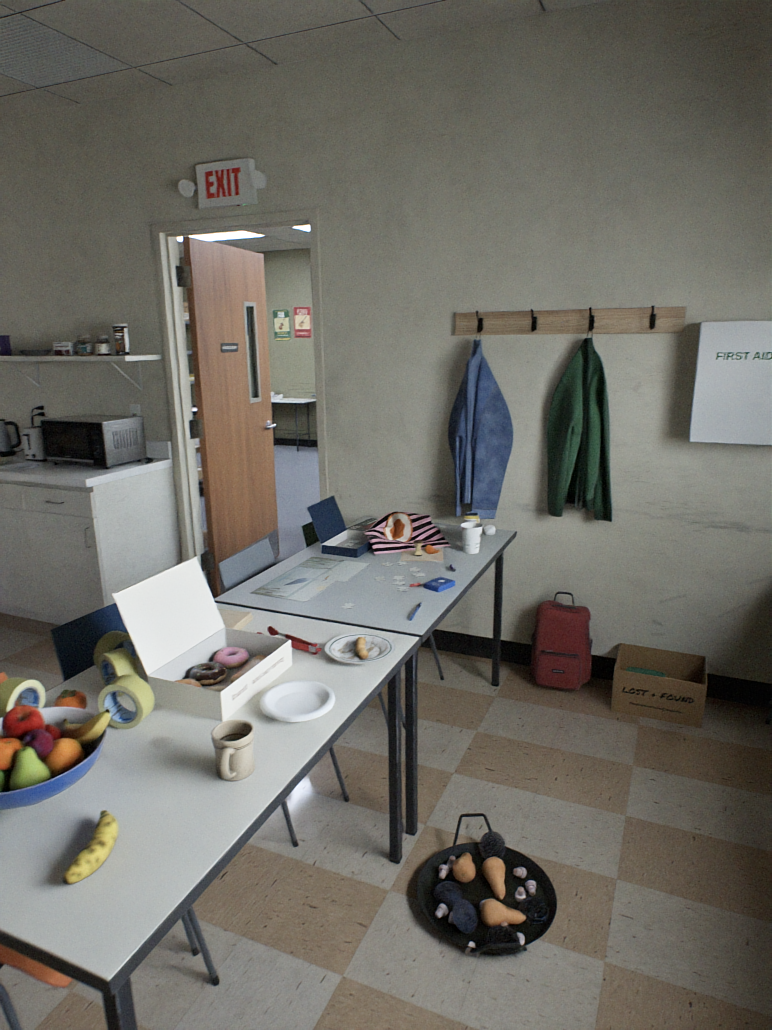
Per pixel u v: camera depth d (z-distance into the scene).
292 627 2.051
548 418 3.016
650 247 2.736
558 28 2.680
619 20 2.593
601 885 2.026
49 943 0.985
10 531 3.776
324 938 1.860
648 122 2.635
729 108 2.523
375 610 2.171
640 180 2.693
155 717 1.572
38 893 1.074
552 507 3.053
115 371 3.997
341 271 3.286
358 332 3.327
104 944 0.982
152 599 1.689
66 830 1.212
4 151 3.932
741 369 2.580
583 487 3.024
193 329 3.884
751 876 2.052
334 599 2.267
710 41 2.497
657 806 2.361
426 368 3.233
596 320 2.865
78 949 0.974
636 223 2.735
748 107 2.499
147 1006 1.677
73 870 1.081
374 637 1.934
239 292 4.314
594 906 1.952
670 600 3.040
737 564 2.893
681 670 3.072
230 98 3.299
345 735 2.809
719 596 2.953
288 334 9.996
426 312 3.167
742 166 2.550
